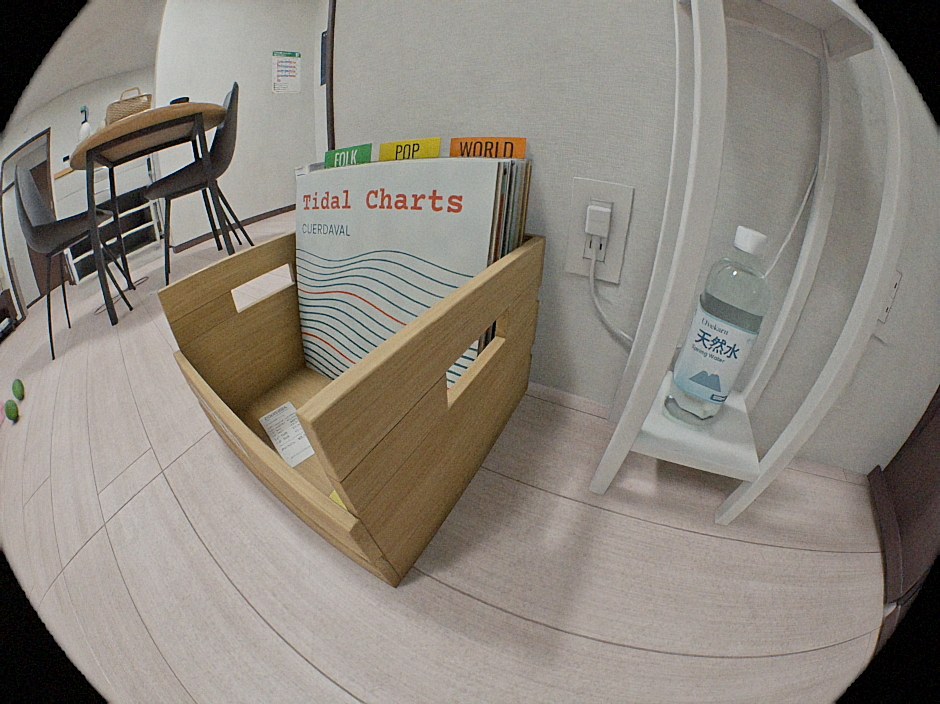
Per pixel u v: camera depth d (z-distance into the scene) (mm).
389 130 392
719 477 315
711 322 220
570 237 358
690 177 152
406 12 273
